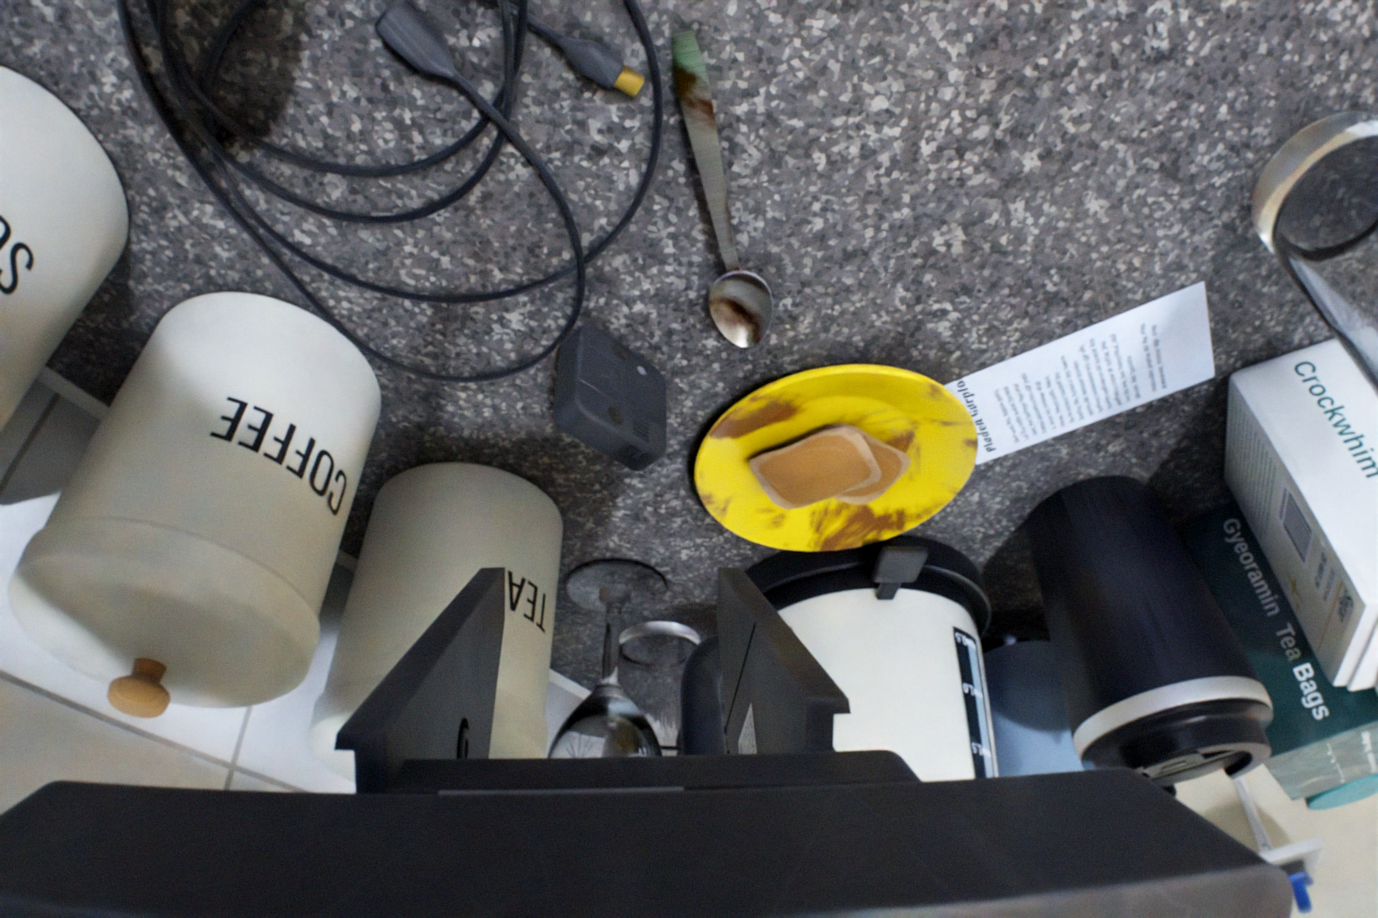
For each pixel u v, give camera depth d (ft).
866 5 0.824
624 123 0.919
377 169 0.941
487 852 0.180
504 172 0.960
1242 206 1.017
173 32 0.803
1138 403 1.306
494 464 1.375
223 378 0.970
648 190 0.986
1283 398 1.177
